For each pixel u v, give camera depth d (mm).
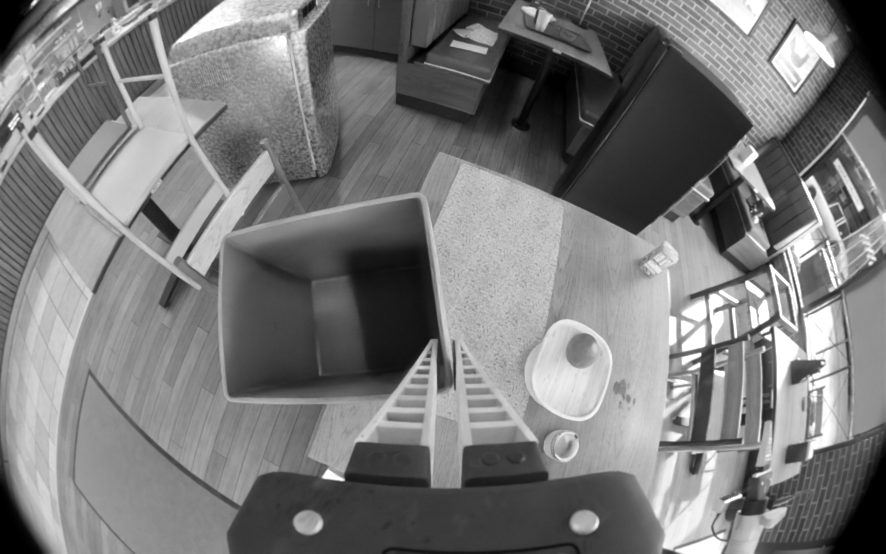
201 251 493
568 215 734
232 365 142
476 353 549
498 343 563
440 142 1820
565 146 2011
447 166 737
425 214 147
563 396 475
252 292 178
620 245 725
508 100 2174
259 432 1007
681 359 1438
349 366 260
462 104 1797
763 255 1619
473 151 1829
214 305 1190
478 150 1840
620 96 968
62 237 447
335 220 161
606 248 711
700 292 1562
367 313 270
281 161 1355
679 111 797
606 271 680
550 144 2005
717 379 914
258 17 673
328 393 144
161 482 749
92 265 456
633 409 540
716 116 689
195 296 1186
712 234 2026
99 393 807
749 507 179
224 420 990
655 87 800
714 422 824
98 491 522
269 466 952
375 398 128
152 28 295
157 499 694
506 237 667
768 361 1378
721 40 1157
